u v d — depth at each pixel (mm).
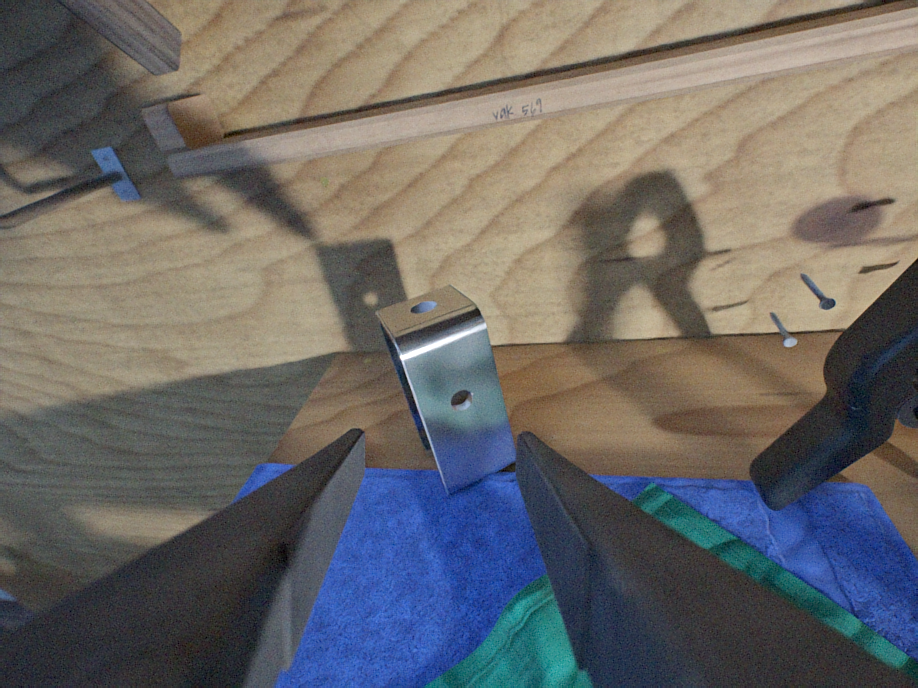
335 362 465
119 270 474
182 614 56
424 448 335
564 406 352
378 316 281
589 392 359
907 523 238
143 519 798
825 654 53
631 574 68
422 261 401
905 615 204
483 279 400
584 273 379
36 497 823
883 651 194
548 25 287
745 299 366
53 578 1053
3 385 636
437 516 289
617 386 359
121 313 510
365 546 281
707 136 306
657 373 362
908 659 191
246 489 338
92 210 436
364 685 220
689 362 366
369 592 257
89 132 390
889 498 250
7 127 402
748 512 254
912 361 187
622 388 356
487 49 301
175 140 322
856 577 219
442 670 219
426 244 390
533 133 324
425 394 258
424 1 292
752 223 332
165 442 645
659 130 309
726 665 51
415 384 254
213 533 77
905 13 219
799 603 213
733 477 277
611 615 69
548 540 105
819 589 218
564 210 352
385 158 354
